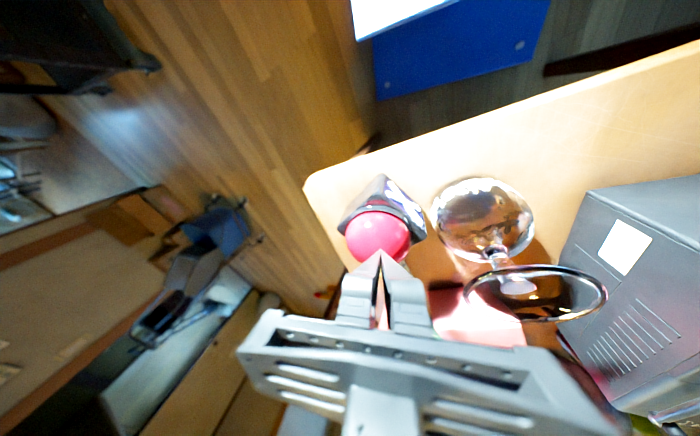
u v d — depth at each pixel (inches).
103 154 64.66
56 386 48.24
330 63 28.09
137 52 36.48
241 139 42.33
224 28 29.38
